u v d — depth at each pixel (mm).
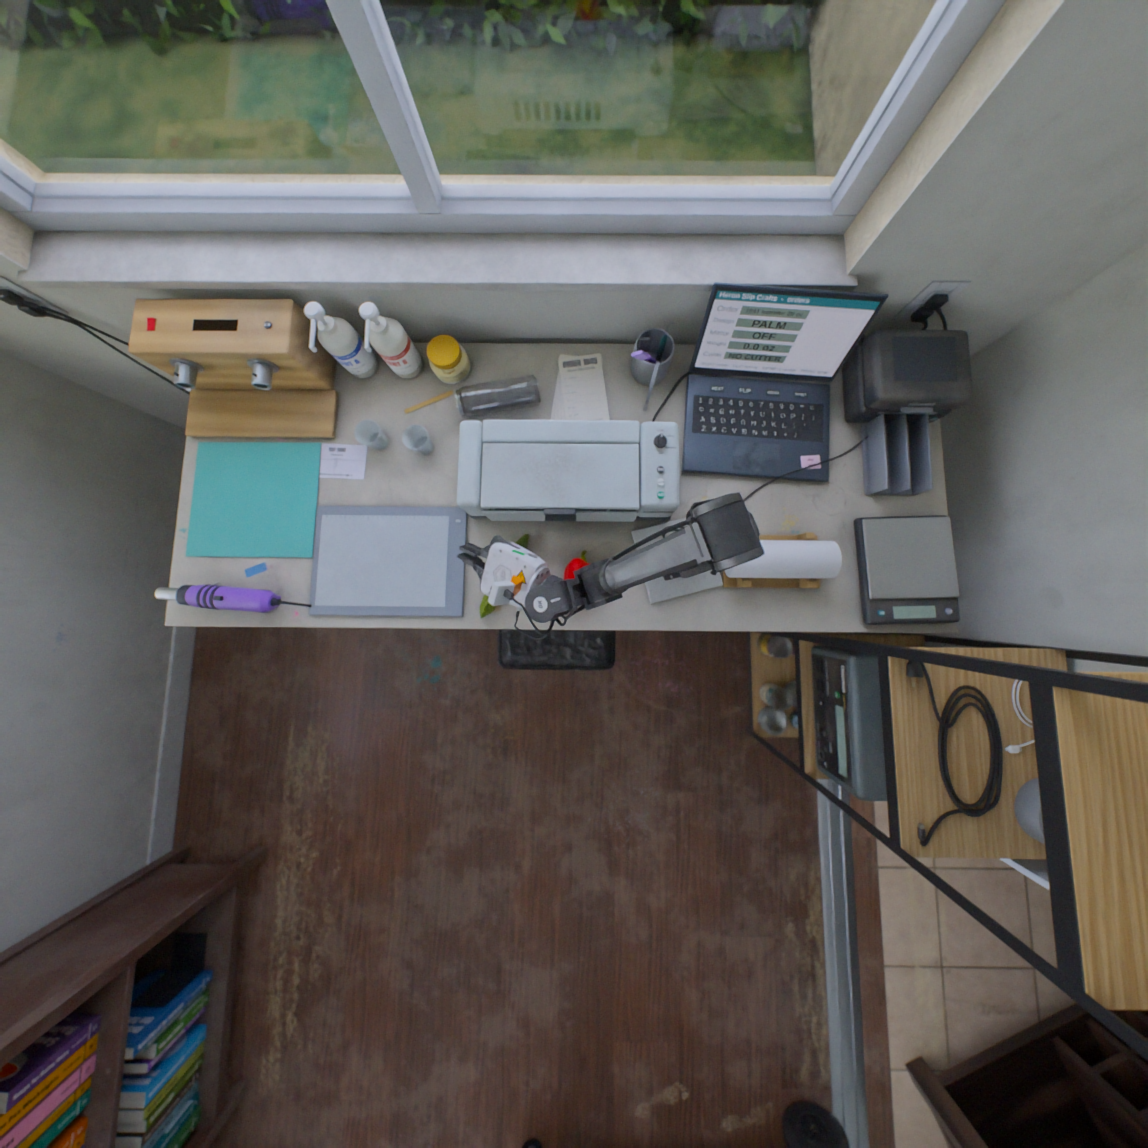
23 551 1216
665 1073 1557
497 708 1701
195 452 1045
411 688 1711
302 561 1014
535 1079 1556
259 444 1044
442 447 1044
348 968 1600
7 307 993
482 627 996
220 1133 1542
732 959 1597
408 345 974
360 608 993
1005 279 880
